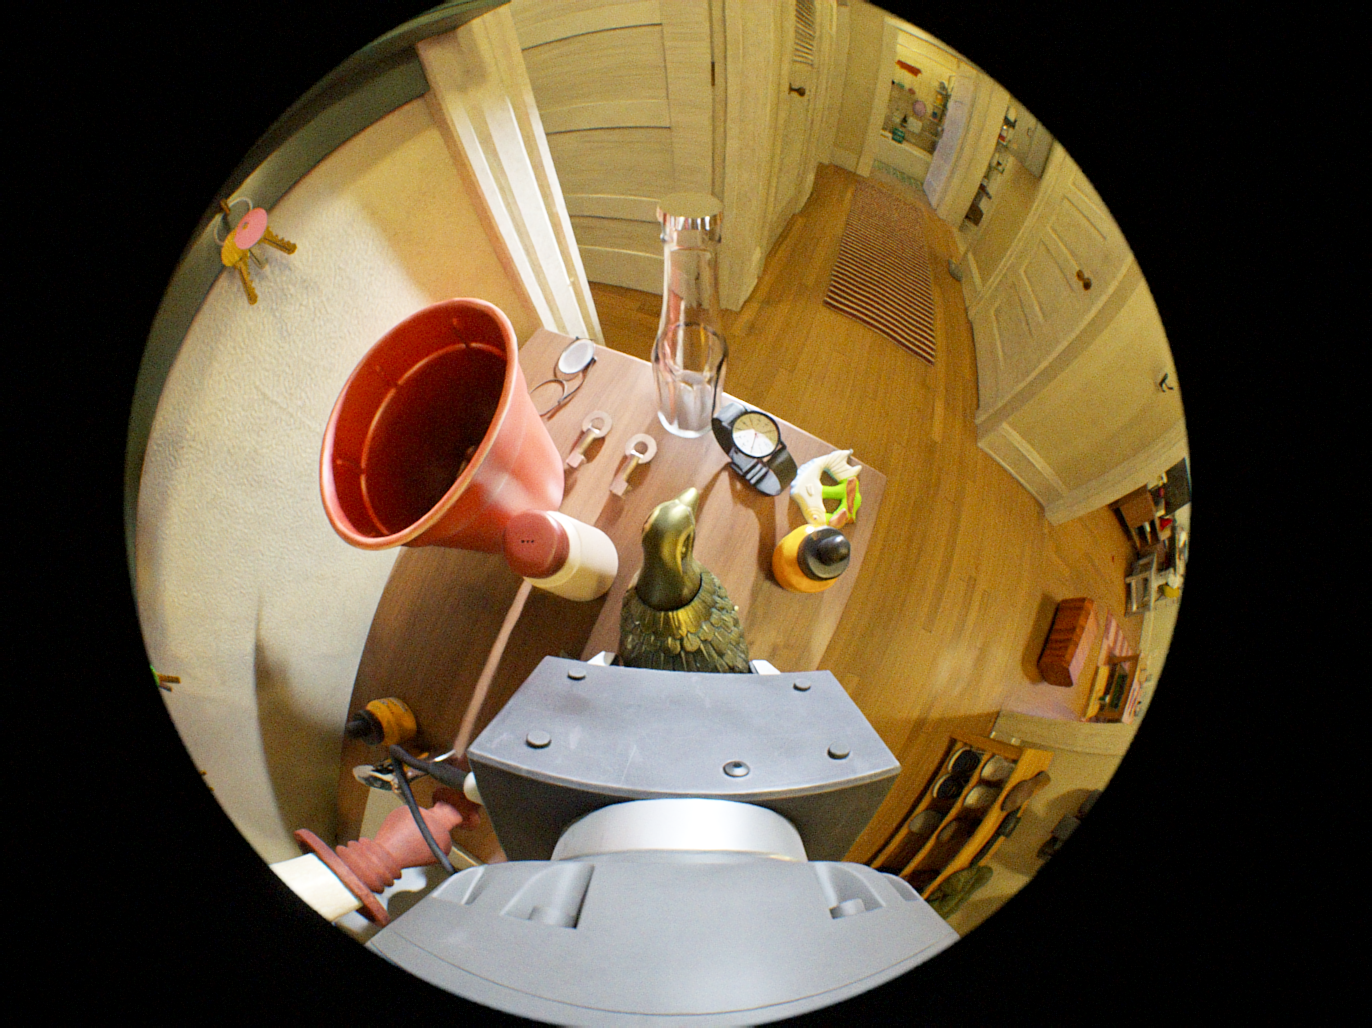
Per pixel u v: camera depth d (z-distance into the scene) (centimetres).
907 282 137.5
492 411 29.9
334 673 26.0
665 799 5.5
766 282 138.1
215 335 5.7
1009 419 88.0
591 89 49.6
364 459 20.3
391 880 5.5
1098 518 88.2
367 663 27.4
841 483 29.2
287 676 18.2
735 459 30.6
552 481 27.3
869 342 126.5
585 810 5.7
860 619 98.1
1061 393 57.3
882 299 133.3
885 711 87.7
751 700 9.6
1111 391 32.5
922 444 112.4
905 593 98.6
